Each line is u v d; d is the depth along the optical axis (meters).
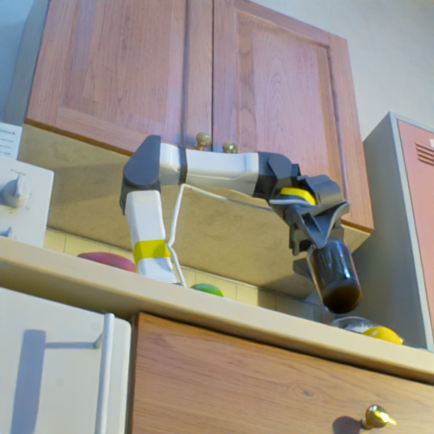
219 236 1.937
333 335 1.246
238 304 1.203
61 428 0.997
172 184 1.668
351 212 1.917
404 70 2.922
